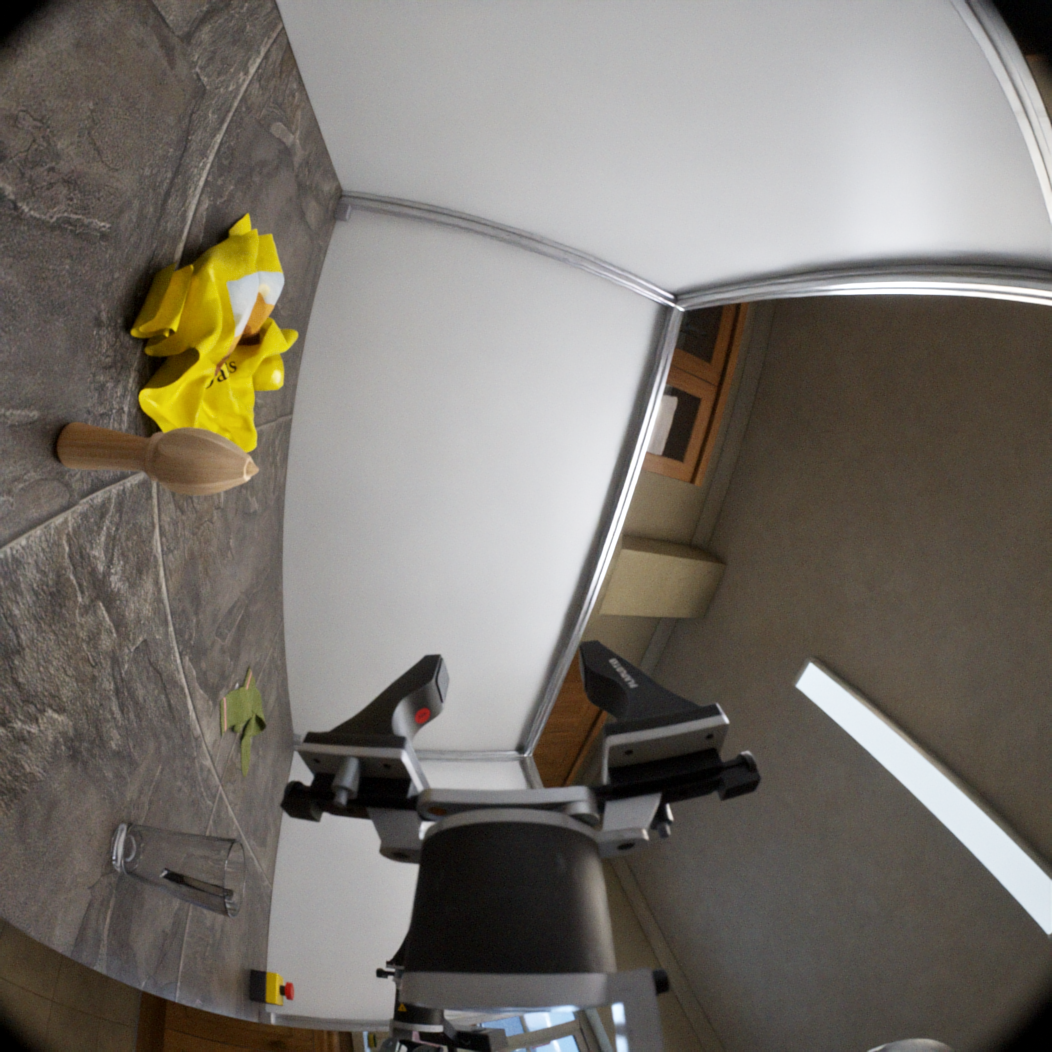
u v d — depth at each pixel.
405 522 0.881
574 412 0.881
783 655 1.462
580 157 0.379
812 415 1.450
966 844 0.435
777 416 1.651
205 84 0.116
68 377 0.140
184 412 0.288
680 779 0.111
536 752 1.944
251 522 0.594
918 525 0.955
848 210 0.265
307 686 0.979
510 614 1.045
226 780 0.467
